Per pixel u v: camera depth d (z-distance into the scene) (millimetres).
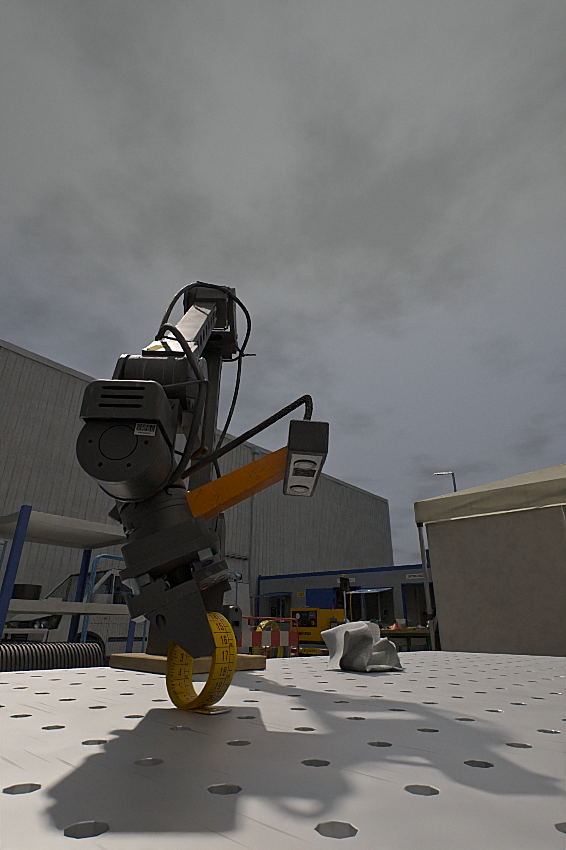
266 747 222
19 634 8470
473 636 4755
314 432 342
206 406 390
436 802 155
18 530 2031
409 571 12720
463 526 5168
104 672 570
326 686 461
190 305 748
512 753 218
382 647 659
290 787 167
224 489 374
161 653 621
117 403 317
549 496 4640
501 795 162
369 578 13444
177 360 408
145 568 307
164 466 335
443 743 236
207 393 385
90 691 404
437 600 5106
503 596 4689
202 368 412
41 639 8097
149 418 313
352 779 177
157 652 627
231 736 244
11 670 1453
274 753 212
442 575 5155
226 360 855
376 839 127
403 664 770
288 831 131
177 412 372
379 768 192
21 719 281
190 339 519
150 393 321
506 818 143
